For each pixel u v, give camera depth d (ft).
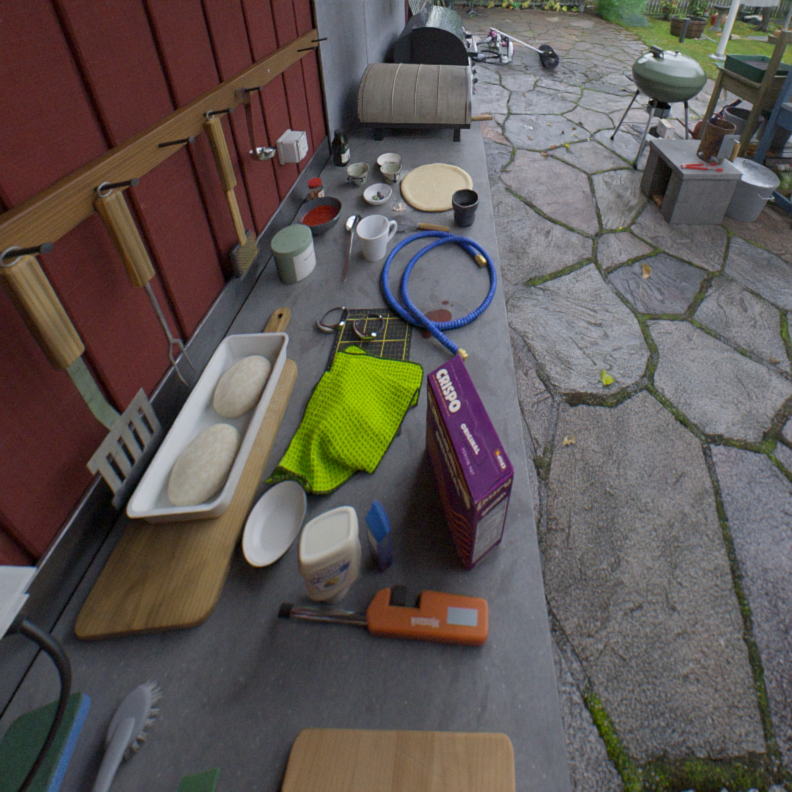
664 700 2.846
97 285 1.658
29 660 1.390
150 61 1.914
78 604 1.523
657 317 5.824
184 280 2.205
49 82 1.438
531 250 6.994
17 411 1.358
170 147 1.969
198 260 2.324
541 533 3.626
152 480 1.742
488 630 1.517
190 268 2.254
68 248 1.527
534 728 1.332
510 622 1.538
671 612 3.229
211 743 1.277
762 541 3.650
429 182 4.282
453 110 4.965
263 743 1.282
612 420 4.529
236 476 1.806
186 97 2.179
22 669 1.367
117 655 1.421
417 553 1.698
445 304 2.869
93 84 1.614
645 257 6.971
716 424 4.550
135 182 1.560
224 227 2.583
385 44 8.192
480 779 1.214
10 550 1.376
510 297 6.041
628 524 3.712
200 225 2.334
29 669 1.421
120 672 1.389
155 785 1.210
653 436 4.402
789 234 7.787
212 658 1.426
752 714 2.812
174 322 2.177
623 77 16.933
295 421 2.132
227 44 2.563
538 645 1.491
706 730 2.744
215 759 1.253
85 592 1.551
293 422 2.127
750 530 3.716
